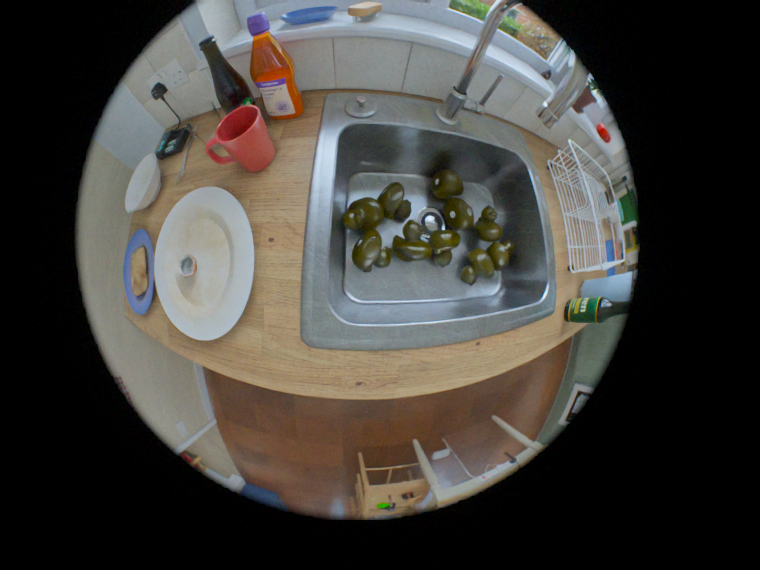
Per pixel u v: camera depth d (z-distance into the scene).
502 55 0.218
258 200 0.303
